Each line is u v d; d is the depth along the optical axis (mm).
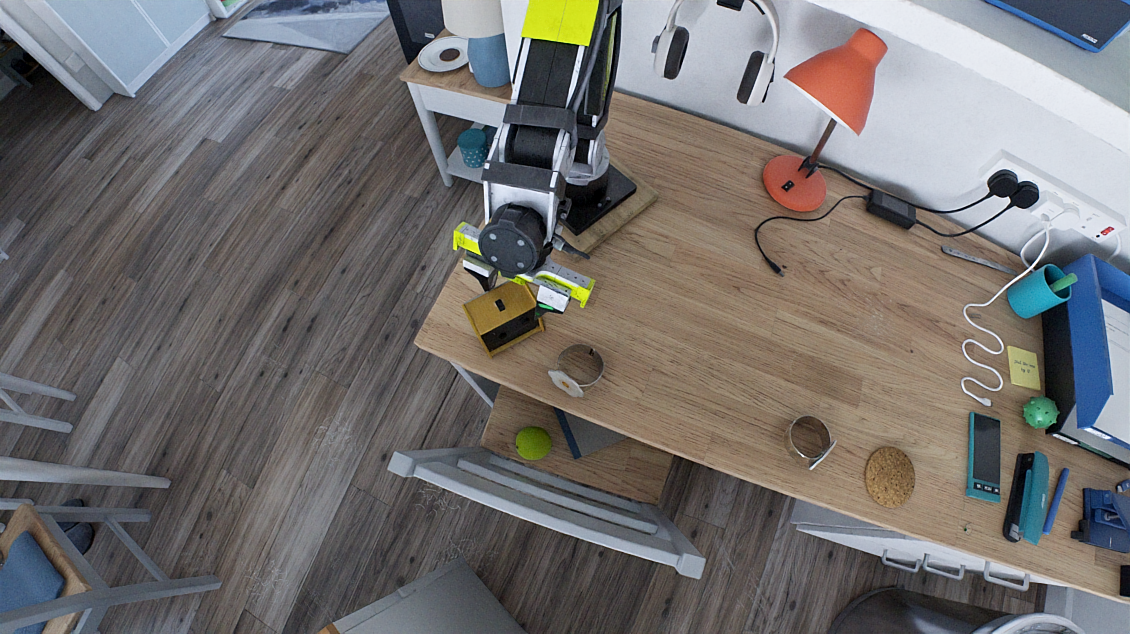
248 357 1426
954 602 876
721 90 814
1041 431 620
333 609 1125
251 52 2136
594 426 914
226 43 2197
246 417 1343
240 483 1256
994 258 760
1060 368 628
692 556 461
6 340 1423
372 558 1192
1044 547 542
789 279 730
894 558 1080
